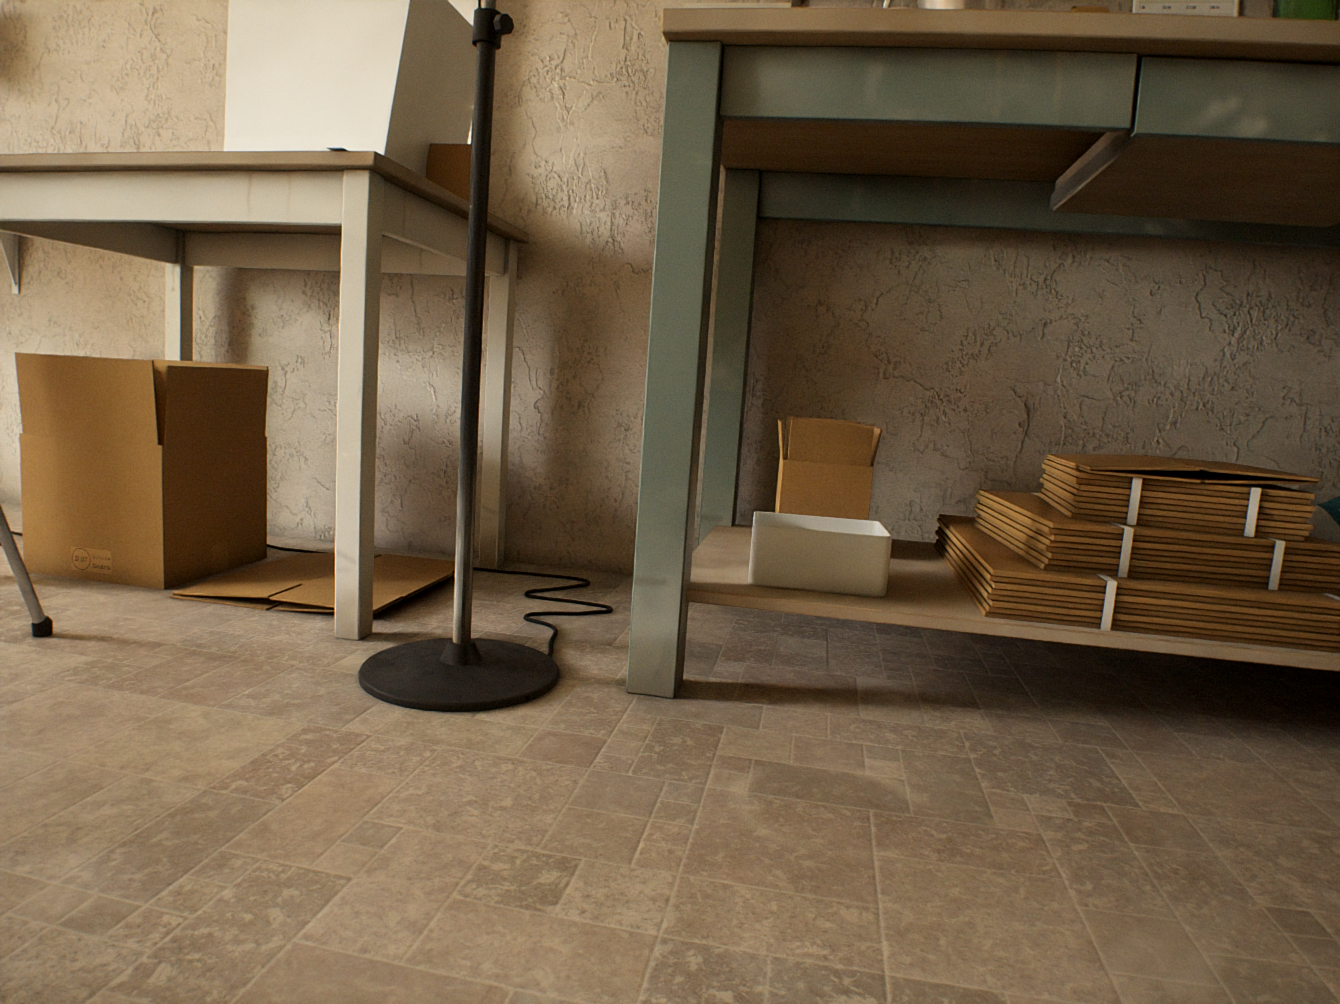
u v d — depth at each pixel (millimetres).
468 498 1156
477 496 1956
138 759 869
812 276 1762
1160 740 1121
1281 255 1594
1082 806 917
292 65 1861
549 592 1700
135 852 704
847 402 1780
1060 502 1283
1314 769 1047
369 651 1268
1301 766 1055
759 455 1827
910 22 982
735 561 1393
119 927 607
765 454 1824
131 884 660
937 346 1733
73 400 1484
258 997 553
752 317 1794
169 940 599
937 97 1024
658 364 1111
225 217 1281
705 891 718
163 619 1341
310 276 1966
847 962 636
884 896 726
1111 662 1472
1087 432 1700
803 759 998
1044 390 1706
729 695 1194
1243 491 1117
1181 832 868
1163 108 979
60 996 533
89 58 2006
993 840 833
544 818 821
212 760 883
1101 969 641
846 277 1749
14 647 1159
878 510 1795
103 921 612
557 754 966
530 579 1798
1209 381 1646
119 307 2071
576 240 1842
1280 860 817
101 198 1317
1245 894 754
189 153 1247
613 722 1070
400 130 1439
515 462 1929
